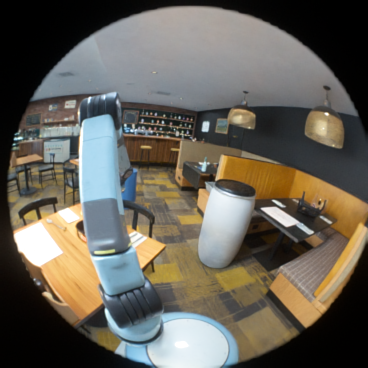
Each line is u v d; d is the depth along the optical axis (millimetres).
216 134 6300
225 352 342
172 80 3145
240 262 1875
